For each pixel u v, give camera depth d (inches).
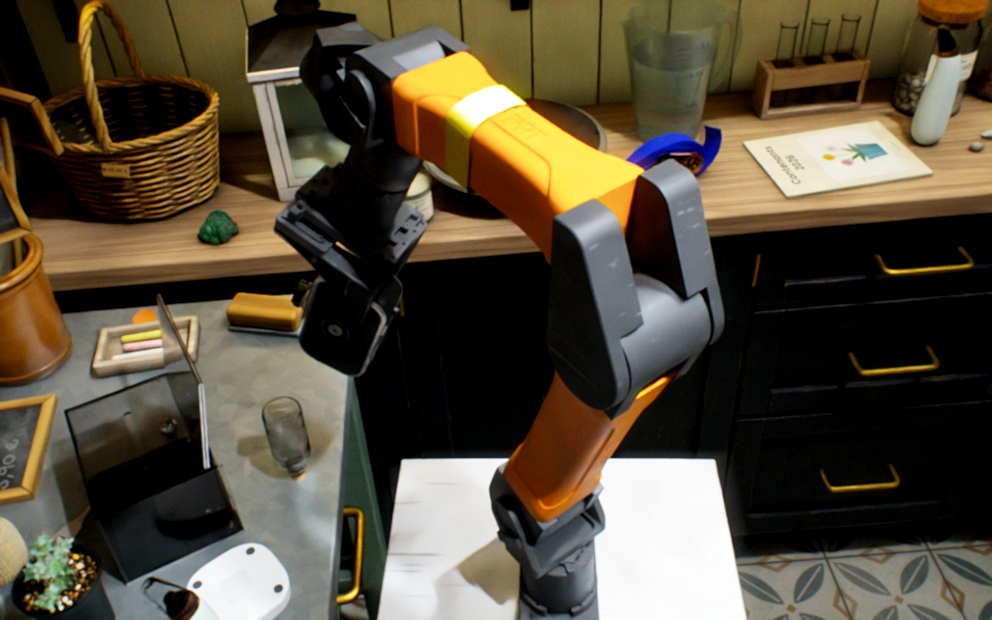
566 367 22.29
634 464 37.57
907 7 58.02
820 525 69.24
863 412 61.86
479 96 23.44
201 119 50.16
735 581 33.33
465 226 50.82
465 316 54.81
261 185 55.09
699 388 59.97
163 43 56.09
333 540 36.80
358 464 54.30
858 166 52.77
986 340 58.97
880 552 72.80
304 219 30.91
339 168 31.84
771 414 61.91
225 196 54.35
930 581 70.69
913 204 50.64
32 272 42.40
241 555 35.76
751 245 52.55
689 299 21.82
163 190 51.19
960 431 64.22
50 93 59.15
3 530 35.61
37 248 42.80
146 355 44.48
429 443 60.96
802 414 61.79
